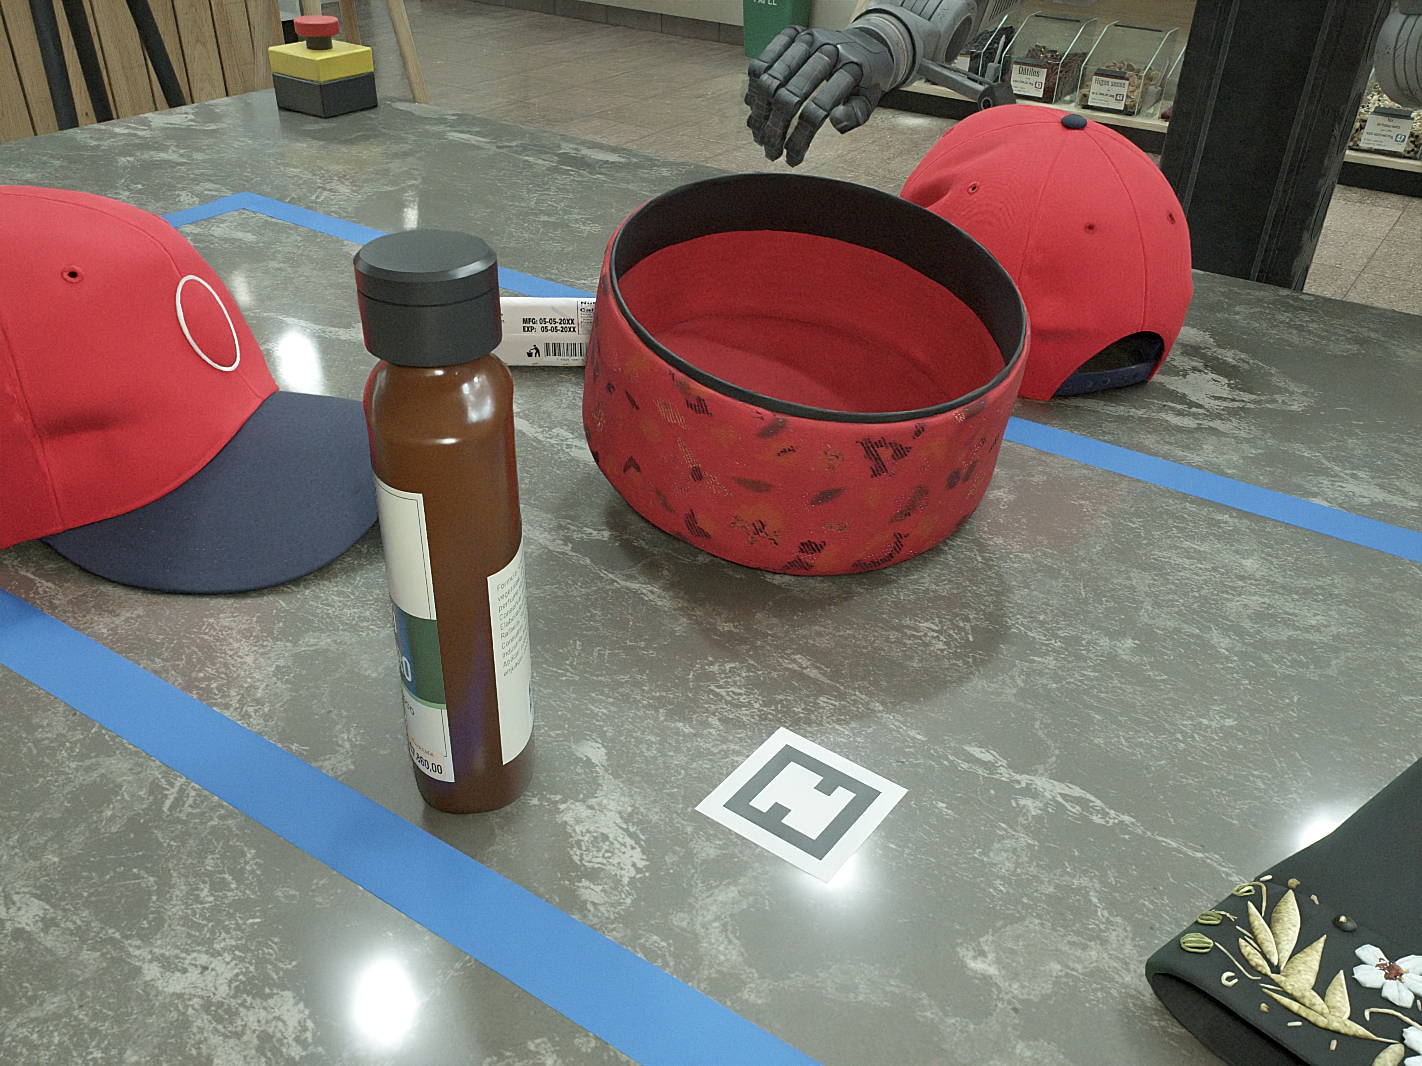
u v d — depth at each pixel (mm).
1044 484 612
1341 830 397
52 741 437
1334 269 3160
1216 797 429
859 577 538
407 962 361
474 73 4807
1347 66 1172
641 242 579
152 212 923
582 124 4205
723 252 628
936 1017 350
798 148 905
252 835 402
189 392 530
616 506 583
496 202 970
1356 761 447
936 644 498
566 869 393
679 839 405
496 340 346
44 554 536
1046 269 652
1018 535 571
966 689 474
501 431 345
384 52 5076
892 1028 347
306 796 417
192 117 1155
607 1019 347
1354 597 535
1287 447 652
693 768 433
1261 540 573
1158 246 654
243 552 519
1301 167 1229
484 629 370
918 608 519
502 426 345
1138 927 380
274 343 730
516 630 382
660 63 5062
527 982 356
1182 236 668
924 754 443
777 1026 346
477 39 5361
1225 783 435
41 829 402
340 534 529
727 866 395
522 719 401
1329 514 594
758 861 398
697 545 527
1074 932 377
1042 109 707
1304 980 338
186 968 358
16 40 2651
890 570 543
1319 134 1209
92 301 501
